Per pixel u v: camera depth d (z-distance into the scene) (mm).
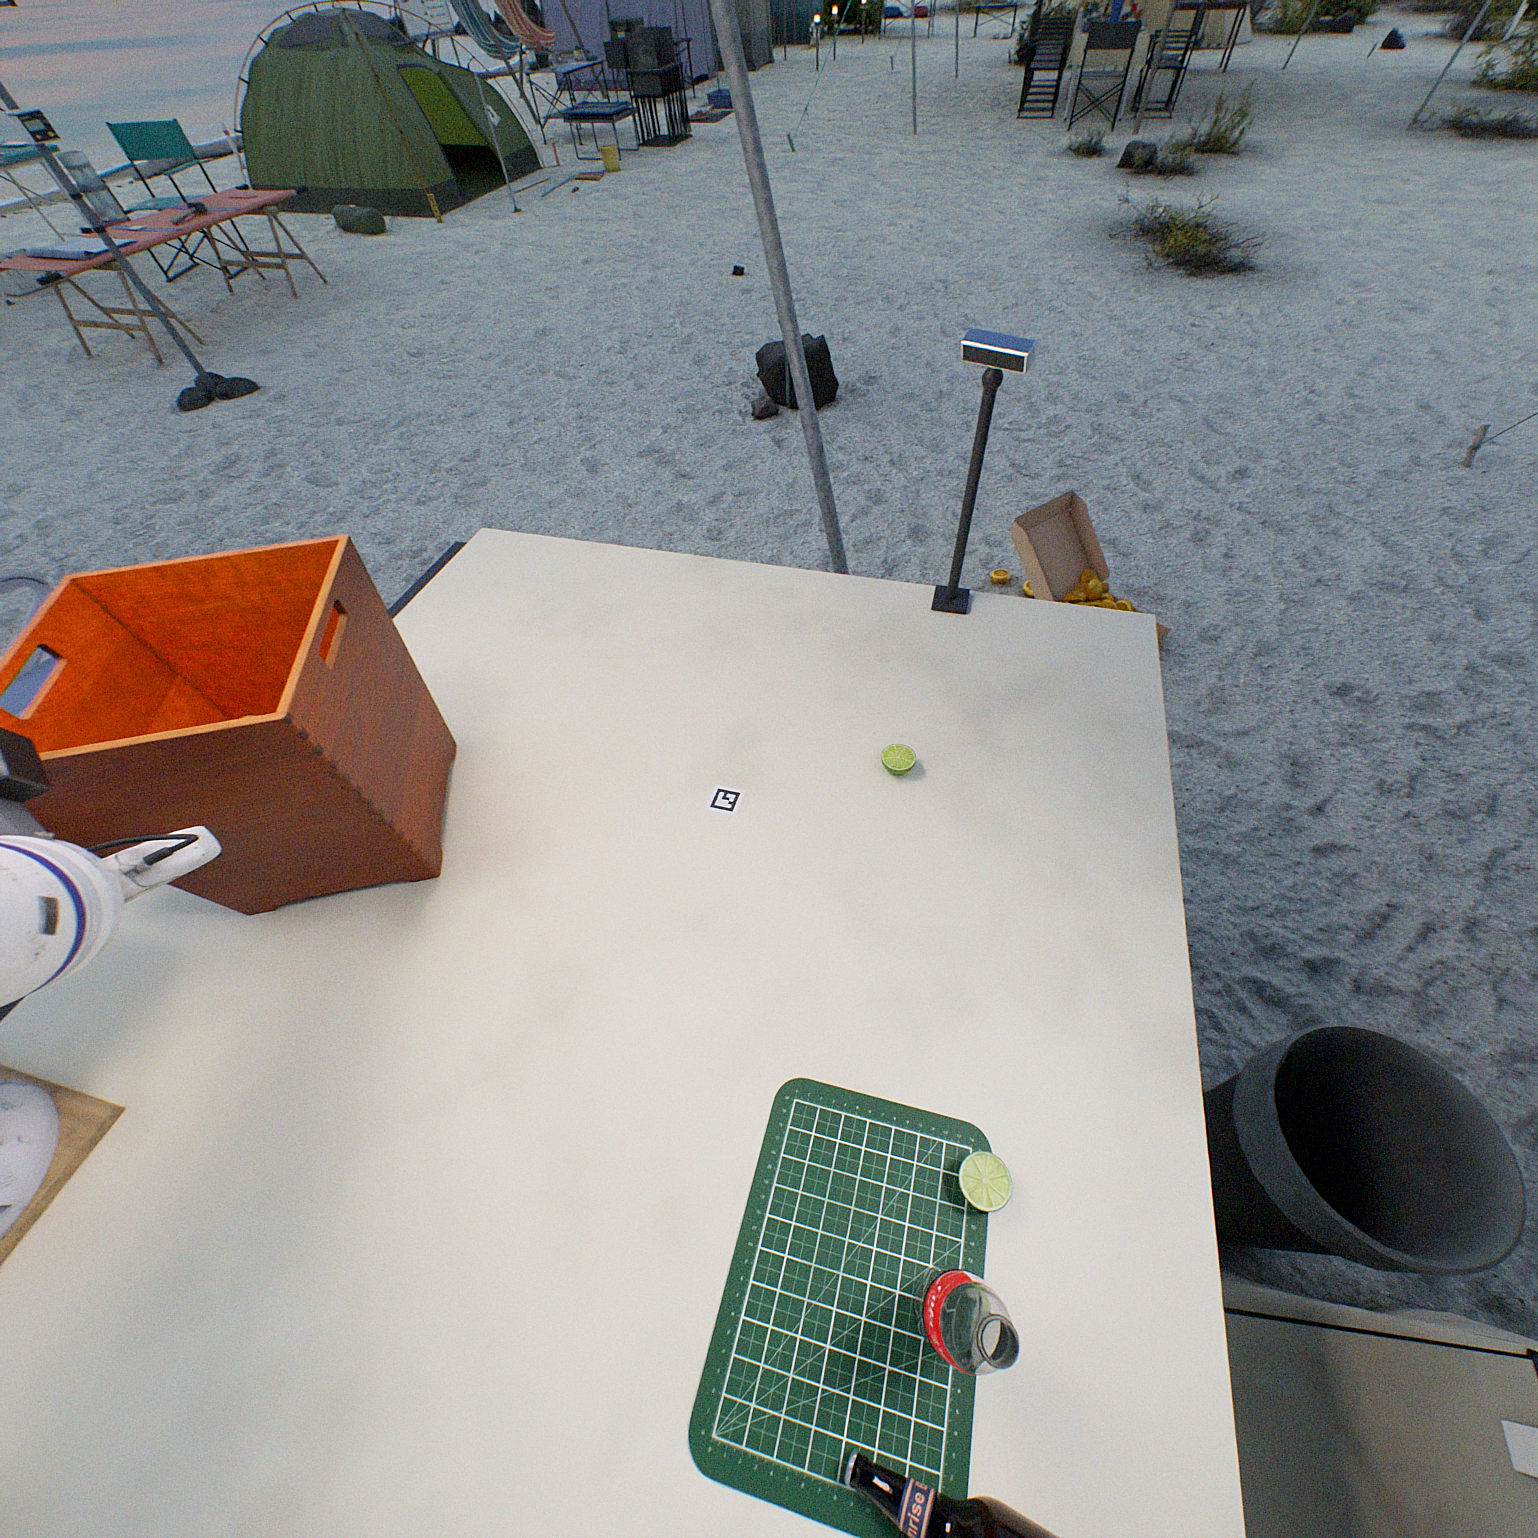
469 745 965
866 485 3031
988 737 943
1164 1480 493
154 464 3372
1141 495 2908
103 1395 541
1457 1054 1472
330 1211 615
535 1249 592
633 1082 675
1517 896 1698
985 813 864
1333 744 2021
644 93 7571
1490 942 1626
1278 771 1965
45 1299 581
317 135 6058
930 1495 469
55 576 2786
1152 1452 502
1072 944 751
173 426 3637
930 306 4398
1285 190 5873
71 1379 548
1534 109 7058
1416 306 4136
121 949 784
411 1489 503
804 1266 576
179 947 783
